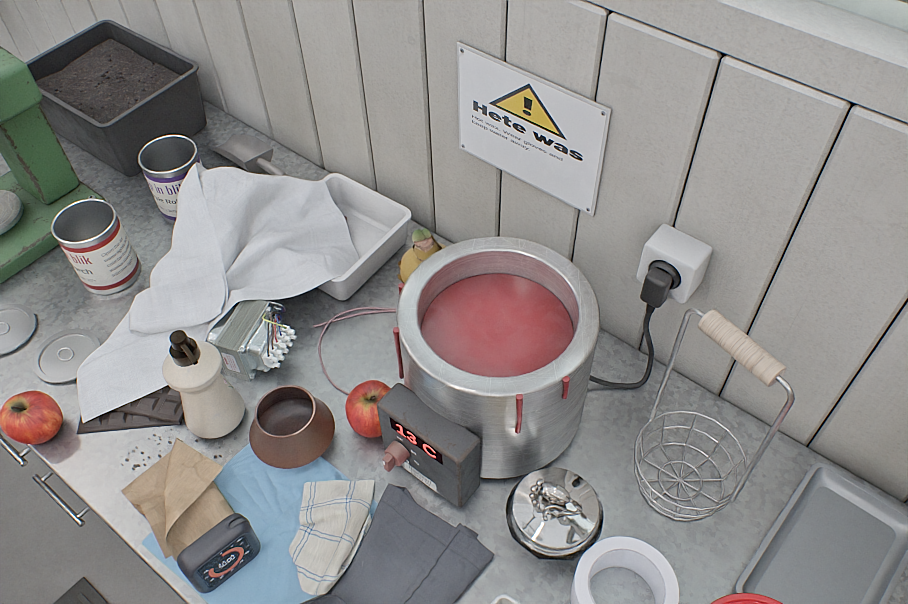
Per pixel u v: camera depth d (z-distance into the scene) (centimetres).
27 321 111.0
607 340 107.2
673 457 96.0
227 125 137.8
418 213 120.9
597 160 88.7
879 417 86.4
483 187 106.2
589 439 97.8
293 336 103.7
